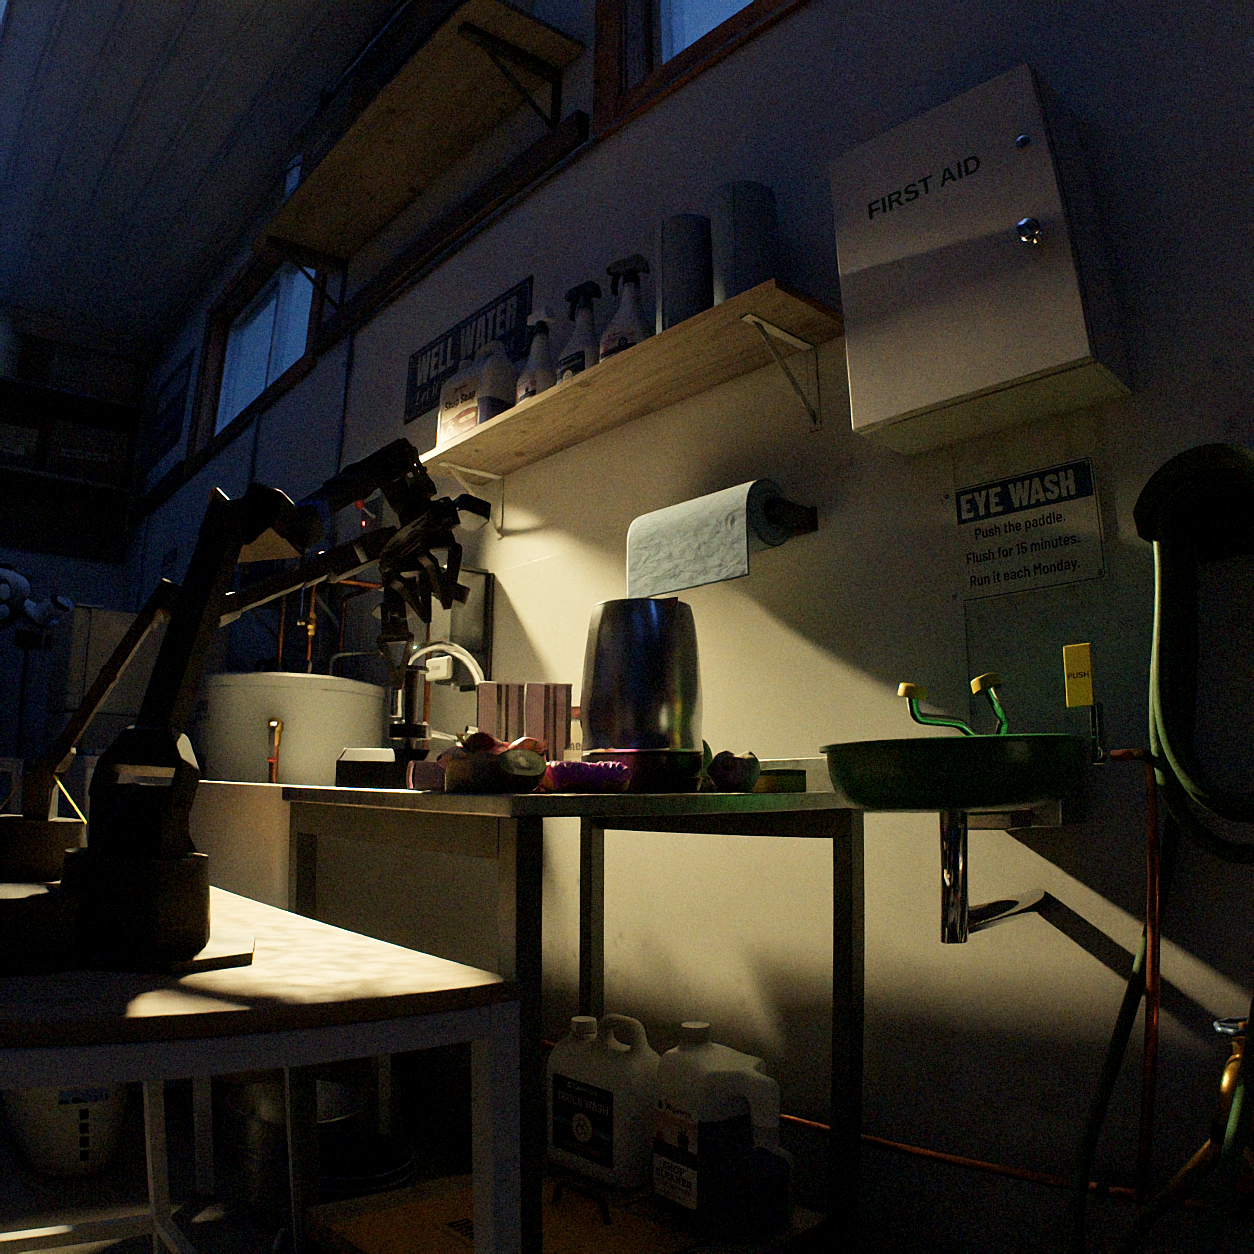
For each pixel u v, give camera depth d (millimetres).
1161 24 1106
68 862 680
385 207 2948
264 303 4486
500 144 2520
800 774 1287
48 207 4178
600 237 2077
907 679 1336
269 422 3656
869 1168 1241
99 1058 484
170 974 633
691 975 1572
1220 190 1040
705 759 1352
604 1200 1179
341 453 3021
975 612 1270
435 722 2319
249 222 4454
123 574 5452
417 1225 1135
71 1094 1906
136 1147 1816
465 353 2466
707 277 1621
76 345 5395
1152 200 1115
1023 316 1102
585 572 1942
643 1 2190
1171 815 939
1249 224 1008
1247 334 1007
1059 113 1156
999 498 1259
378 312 2971
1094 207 1166
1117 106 1160
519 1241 654
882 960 1296
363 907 1401
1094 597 1138
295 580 1290
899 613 1362
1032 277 1096
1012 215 1125
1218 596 1012
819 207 1585
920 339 1219
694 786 1172
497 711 1349
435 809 989
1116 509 1128
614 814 971
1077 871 1100
